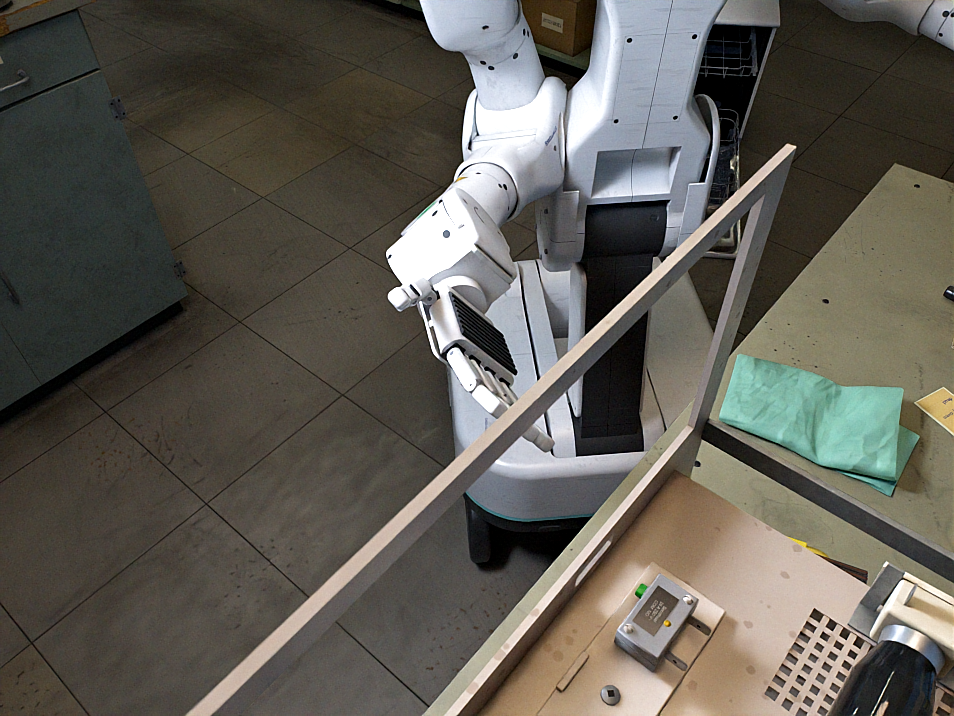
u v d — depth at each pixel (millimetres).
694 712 258
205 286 2172
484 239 699
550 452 1292
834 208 2367
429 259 710
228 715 128
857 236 1002
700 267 2189
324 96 2900
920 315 900
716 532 304
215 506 1676
